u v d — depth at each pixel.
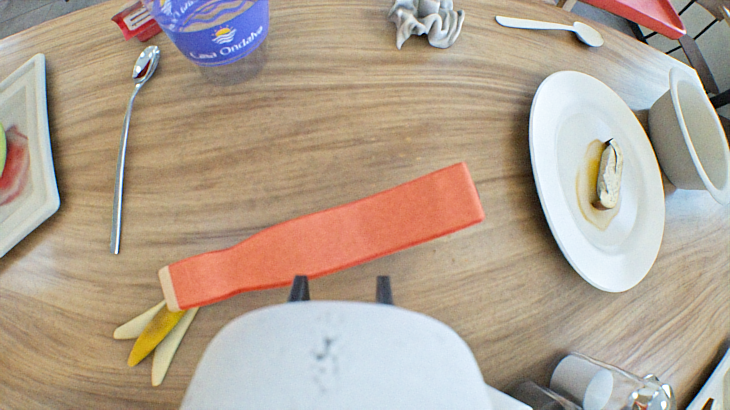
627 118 0.198
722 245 0.225
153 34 0.164
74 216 0.136
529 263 0.172
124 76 0.159
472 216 0.101
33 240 0.127
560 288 0.172
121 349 0.127
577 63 0.222
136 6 0.135
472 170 0.179
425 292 0.160
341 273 0.156
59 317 0.122
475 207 0.101
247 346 0.051
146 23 0.151
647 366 0.172
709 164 0.203
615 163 0.181
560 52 0.221
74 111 0.148
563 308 0.170
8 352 0.106
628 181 0.195
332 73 0.179
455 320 0.159
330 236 0.108
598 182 0.182
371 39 0.188
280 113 0.169
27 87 0.135
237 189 0.157
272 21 0.182
